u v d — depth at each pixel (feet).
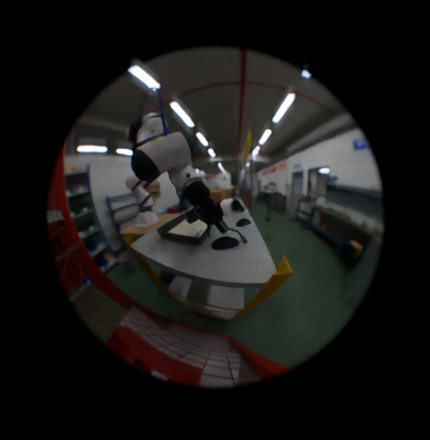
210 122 6.186
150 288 2.160
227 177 48.547
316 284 1.373
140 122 0.479
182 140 0.483
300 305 1.074
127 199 4.436
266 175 19.661
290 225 6.796
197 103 3.288
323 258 2.241
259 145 10.930
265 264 0.503
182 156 0.582
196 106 3.629
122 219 4.098
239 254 0.641
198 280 0.487
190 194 0.724
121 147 5.081
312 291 1.243
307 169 5.727
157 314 0.884
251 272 0.464
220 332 1.052
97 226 1.920
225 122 6.199
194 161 18.642
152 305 1.538
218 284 0.456
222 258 0.615
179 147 0.502
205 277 0.458
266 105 2.746
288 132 5.243
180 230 1.035
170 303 1.816
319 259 2.347
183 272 0.490
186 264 0.556
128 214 4.627
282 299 1.606
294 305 1.196
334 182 2.490
